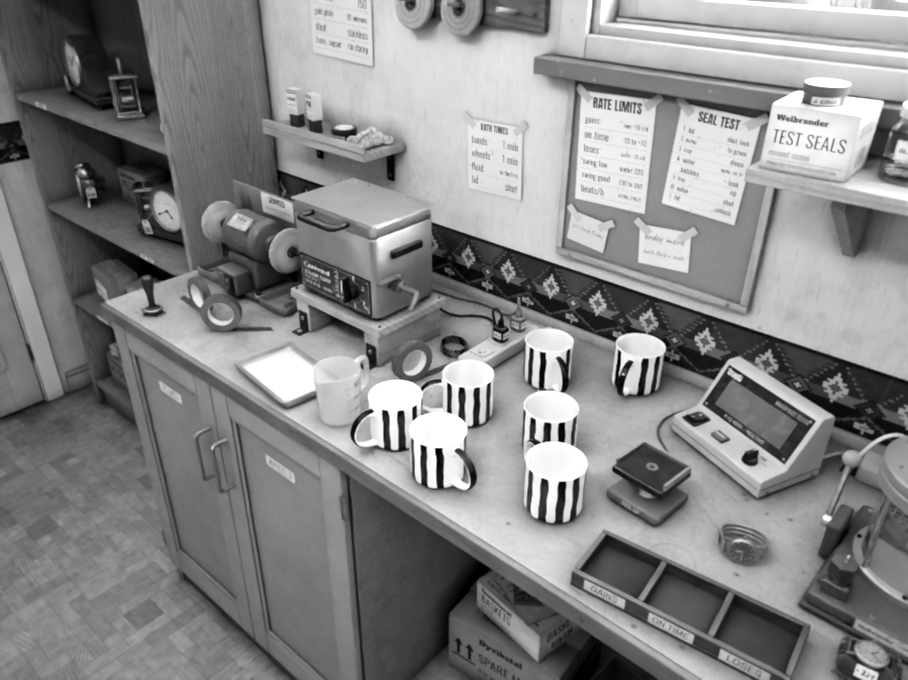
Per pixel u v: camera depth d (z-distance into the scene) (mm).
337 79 1821
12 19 2298
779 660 928
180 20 1771
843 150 988
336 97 1847
